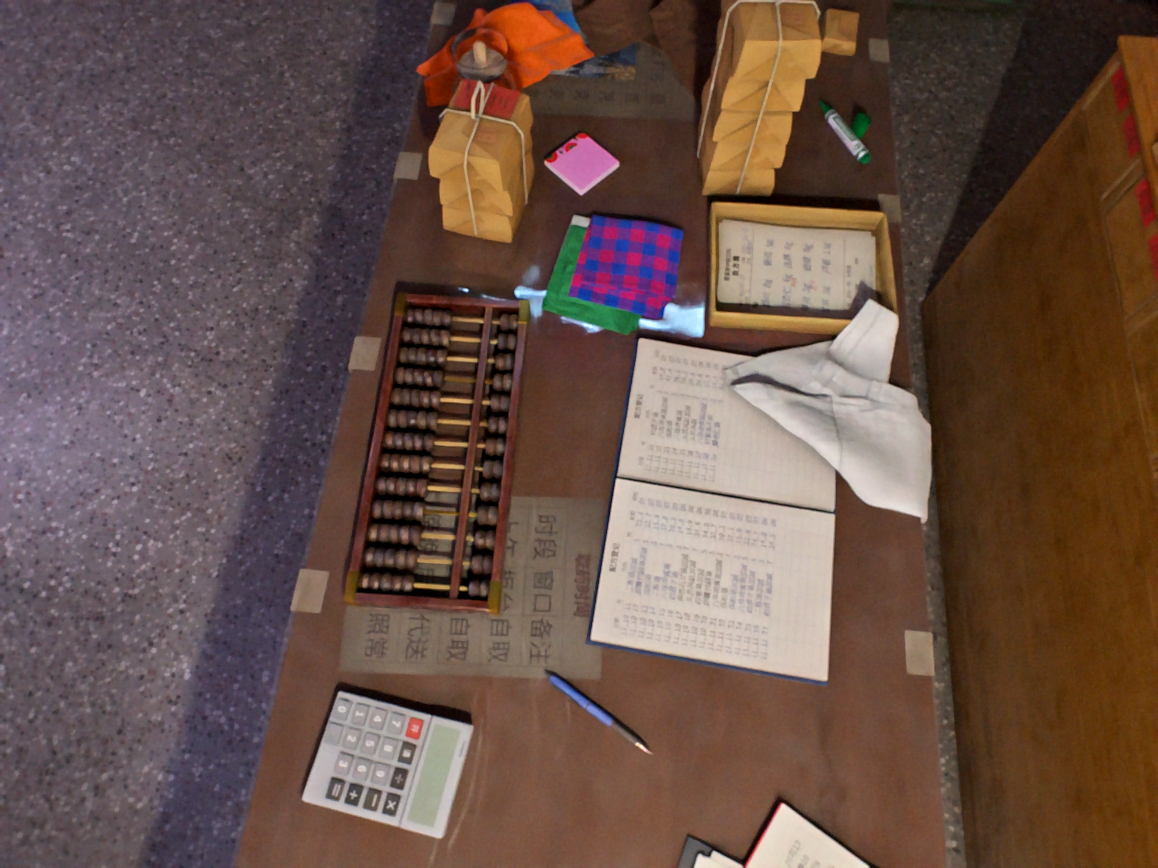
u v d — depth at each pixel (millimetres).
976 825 1639
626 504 929
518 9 1212
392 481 923
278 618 1842
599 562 913
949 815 1703
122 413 2036
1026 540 1556
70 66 2494
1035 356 1588
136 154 2362
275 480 1972
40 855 1646
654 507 928
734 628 876
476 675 866
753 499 944
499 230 1062
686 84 1203
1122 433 1302
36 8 2589
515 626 887
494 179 967
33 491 1951
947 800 1714
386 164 2363
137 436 2012
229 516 1935
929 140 2432
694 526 920
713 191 1113
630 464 948
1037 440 1551
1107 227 1397
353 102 2454
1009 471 1645
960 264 1972
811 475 948
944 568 1898
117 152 2364
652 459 953
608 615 879
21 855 1646
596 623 875
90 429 2018
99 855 1648
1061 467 1463
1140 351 1279
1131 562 1251
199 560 1891
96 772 1709
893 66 2549
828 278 1061
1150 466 1229
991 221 1831
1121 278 1345
